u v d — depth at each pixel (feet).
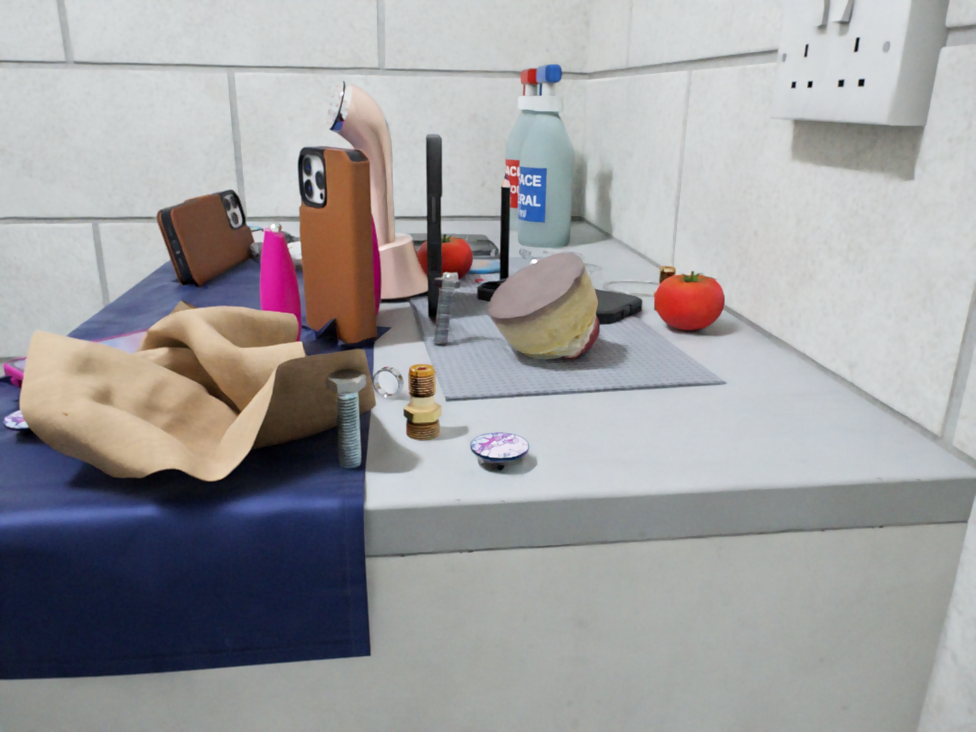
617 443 1.432
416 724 1.351
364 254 1.876
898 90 1.421
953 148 1.381
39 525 1.134
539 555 1.271
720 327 2.186
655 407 1.604
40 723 1.248
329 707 1.314
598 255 3.182
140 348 1.465
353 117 2.194
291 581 1.199
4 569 1.135
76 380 1.219
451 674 1.326
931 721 1.478
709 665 1.396
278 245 1.789
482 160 3.989
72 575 1.149
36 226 3.807
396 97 3.834
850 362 1.711
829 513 1.321
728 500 1.285
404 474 1.300
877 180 1.599
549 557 1.275
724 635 1.378
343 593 1.218
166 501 1.178
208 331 1.342
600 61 3.667
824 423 1.538
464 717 1.360
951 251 1.393
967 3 1.338
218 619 1.203
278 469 1.304
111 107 3.678
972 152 1.336
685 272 2.664
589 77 3.917
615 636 1.346
